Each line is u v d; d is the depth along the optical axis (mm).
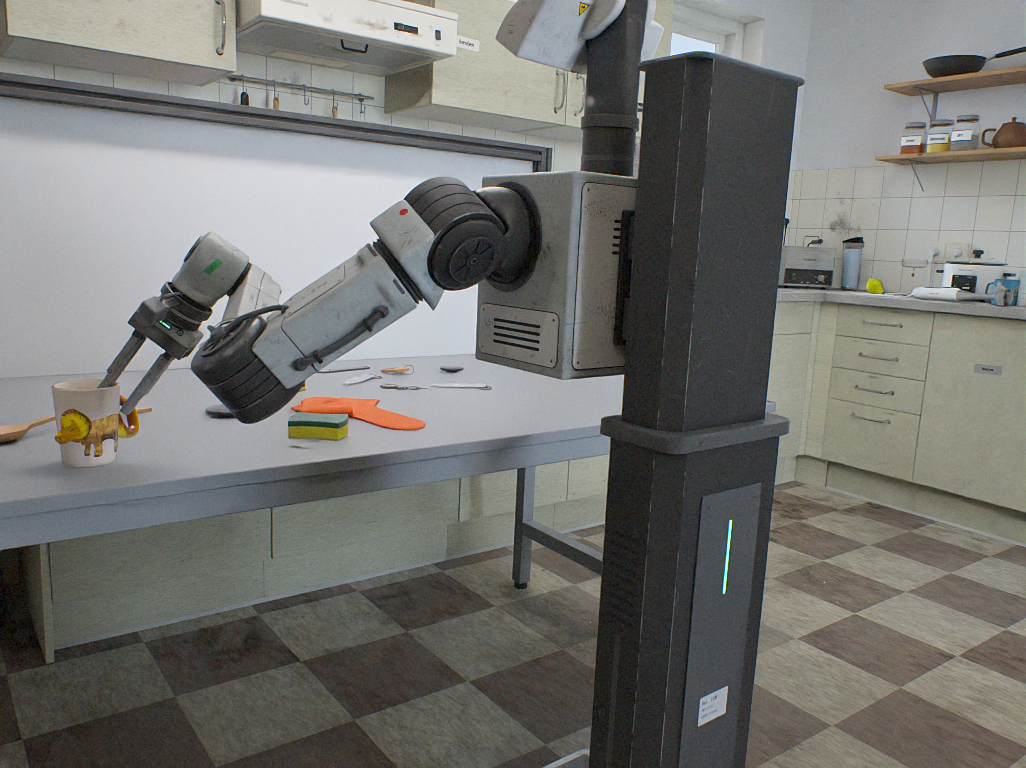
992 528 3185
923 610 2488
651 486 777
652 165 765
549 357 837
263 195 1889
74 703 1803
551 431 1394
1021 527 3101
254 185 1873
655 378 781
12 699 1808
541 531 2390
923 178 3761
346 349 818
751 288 810
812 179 4217
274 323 812
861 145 4000
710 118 732
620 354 869
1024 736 1845
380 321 811
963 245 3627
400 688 1923
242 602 2302
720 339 793
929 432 3293
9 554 2369
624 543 811
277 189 1906
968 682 2072
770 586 2616
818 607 2475
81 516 980
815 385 3695
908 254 3841
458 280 813
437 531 2668
